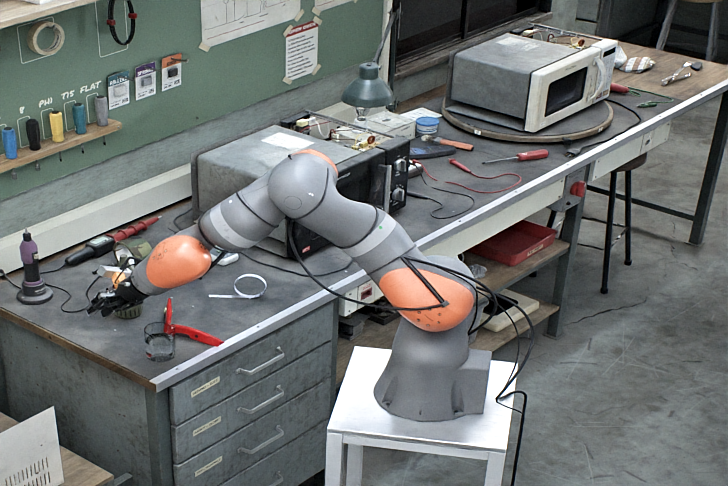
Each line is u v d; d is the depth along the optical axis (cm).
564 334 494.9
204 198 394.6
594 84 459.4
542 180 424.9
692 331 496.0
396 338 315.8
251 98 422.7
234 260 379.7
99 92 374.6
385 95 405.0
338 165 376.8
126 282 321.0
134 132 391.7
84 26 359.9
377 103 404.2
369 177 386.2
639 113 472.0
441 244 399.4
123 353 339.2
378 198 393.7
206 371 341.4
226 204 302.2
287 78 430.6
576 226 463.7
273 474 388.0
